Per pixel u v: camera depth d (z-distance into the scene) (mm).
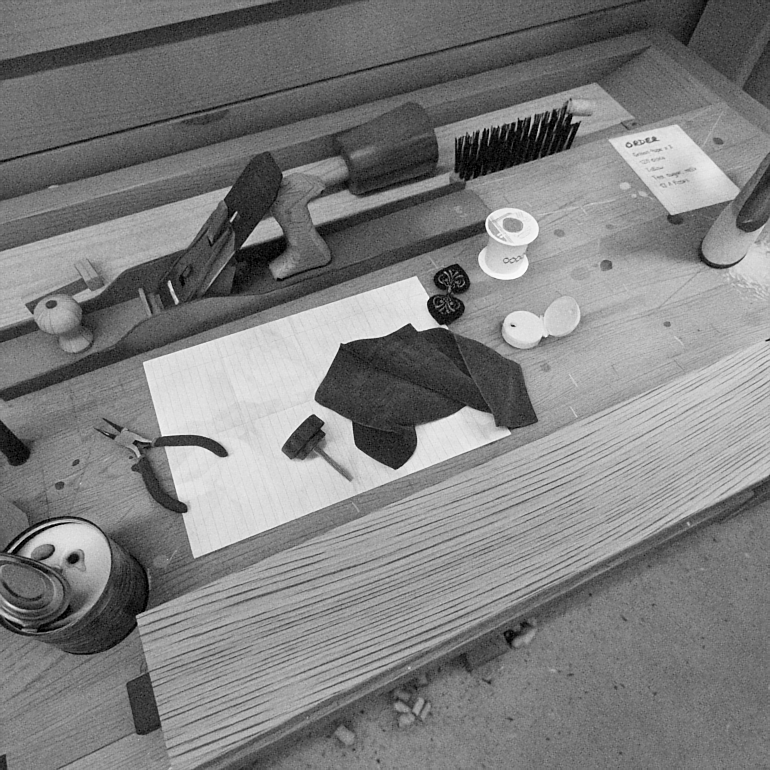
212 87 737
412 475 535
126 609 442
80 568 421
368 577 454
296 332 616
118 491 524
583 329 624
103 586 416
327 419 563
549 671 1256
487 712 1215
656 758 1177
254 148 771
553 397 580
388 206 692
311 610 441
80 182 733
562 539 472
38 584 386
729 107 829
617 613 1319
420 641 431
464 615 441
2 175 713
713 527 1425
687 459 509
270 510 516
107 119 714
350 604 444
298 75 772
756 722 1212
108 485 527
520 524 478
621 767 1168
